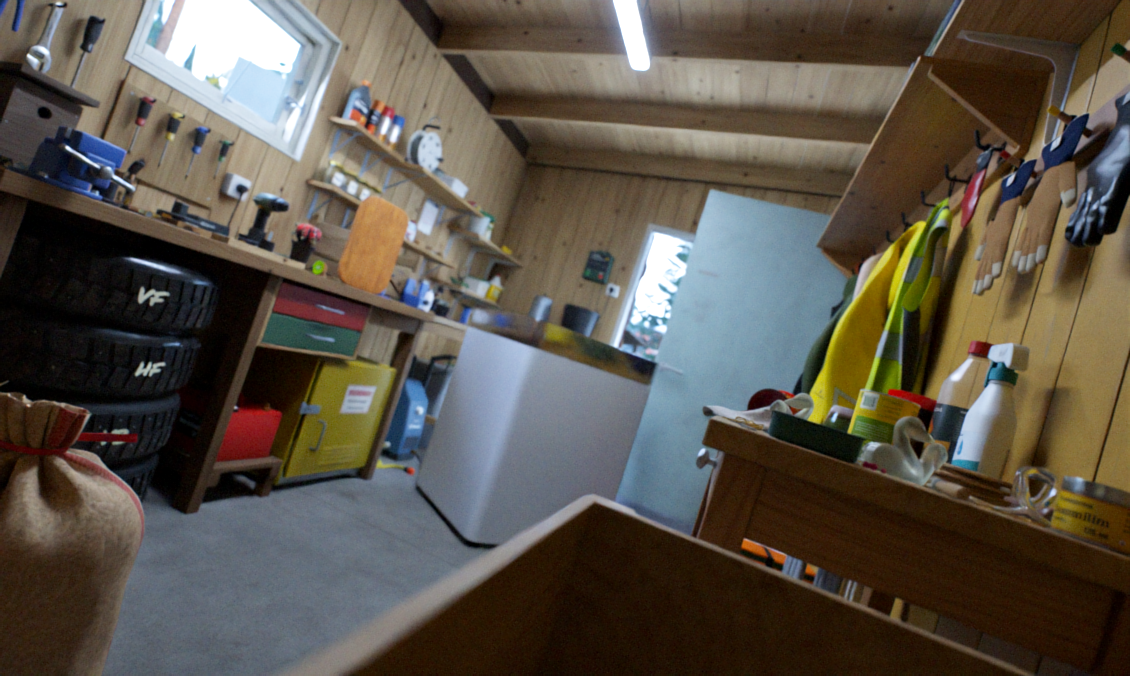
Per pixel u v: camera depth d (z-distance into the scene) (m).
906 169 1.751
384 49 2.856
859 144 3.233
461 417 2.671
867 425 0.761
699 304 3.016
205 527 1.775
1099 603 0.493
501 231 4.652
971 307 1.237
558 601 0.467
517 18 3.019
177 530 1.702
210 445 1.824
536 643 0.432
